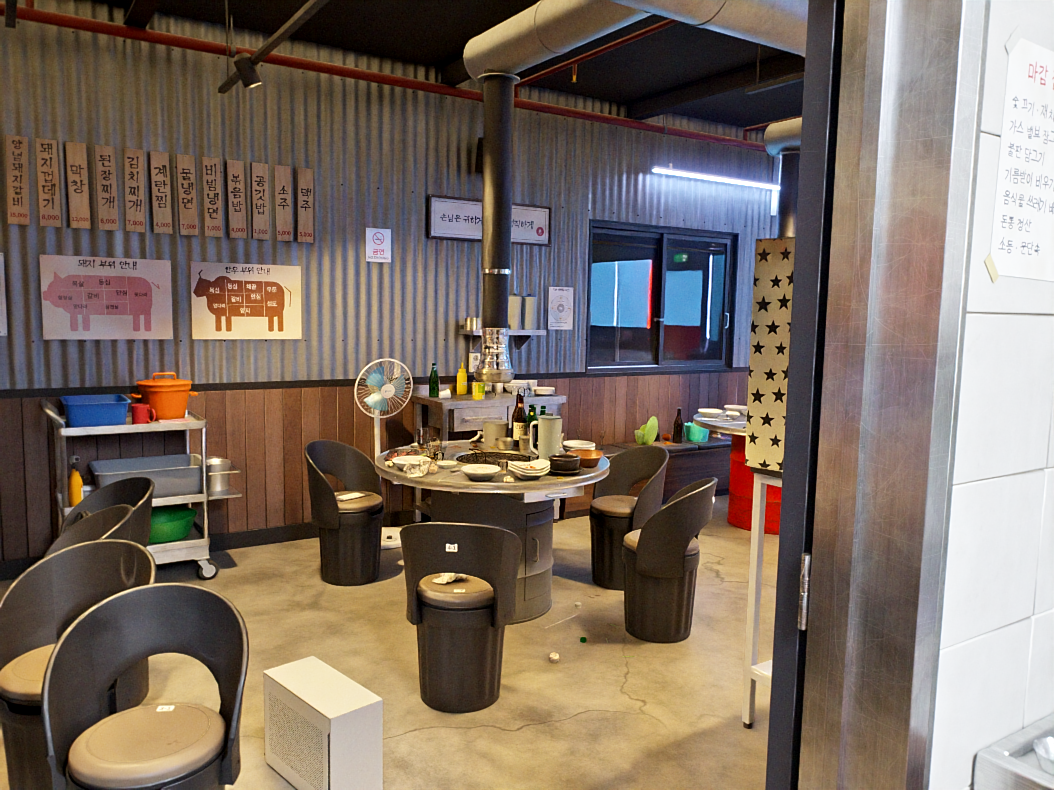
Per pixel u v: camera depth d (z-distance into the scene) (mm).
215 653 2051
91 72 4080
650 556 3415
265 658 3268
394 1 4009
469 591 2849
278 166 4612
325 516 4046
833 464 1035
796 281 1072
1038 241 1007
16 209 3961
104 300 4211
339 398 4959
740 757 2614
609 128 5859
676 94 5484
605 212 5906
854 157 991
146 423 4054
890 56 944
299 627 3588
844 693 1025
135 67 4194
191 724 1913
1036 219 999
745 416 5670
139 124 4226
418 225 5138
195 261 4438
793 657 1105
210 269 4476
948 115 892
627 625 3589
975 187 920
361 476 4402
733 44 4547
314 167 4736
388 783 2432
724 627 3690
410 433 5242
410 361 5192
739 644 3504
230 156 4486
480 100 5069
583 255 5855
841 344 1018
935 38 900
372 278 5009
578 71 5125
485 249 3708
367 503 4109
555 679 3137
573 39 3147
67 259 4102
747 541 5085
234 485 4671
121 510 2872
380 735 2335
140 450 4382
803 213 1058
